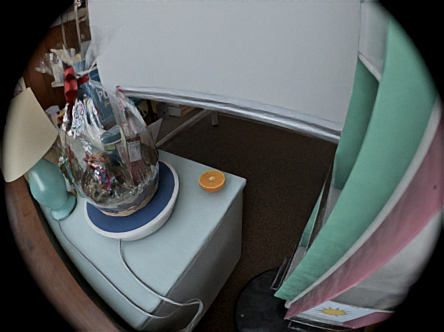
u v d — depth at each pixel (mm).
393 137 88
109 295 317
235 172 1367
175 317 421
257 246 950
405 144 85
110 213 396
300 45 335
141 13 450
